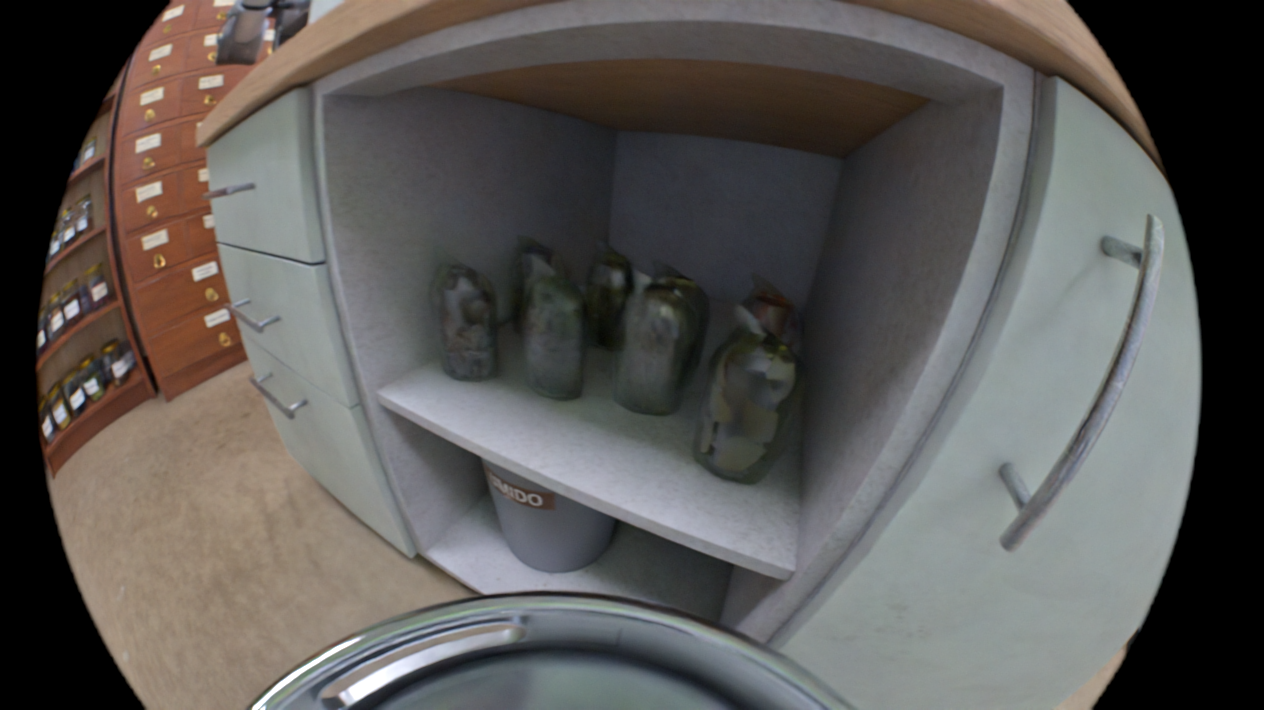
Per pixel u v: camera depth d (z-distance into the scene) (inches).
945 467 6.36
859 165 18.23
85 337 24.98
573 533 21.20
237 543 23.88
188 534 22.28
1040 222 3.94
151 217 27.71
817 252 29.74
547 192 25.82
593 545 23.23
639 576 24.30
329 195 12.29
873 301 11.44
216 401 39.86
